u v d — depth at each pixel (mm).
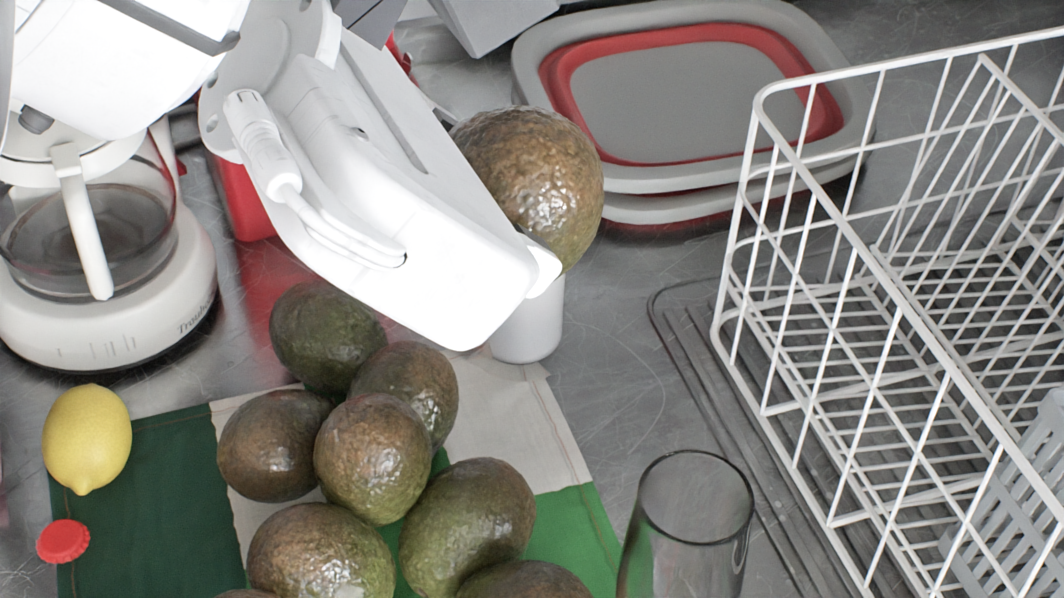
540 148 457
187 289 900
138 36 345
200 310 918
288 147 357
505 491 761
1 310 879
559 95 1077
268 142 347
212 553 801
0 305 879
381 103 409
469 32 365
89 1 334
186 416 876
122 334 875
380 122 398
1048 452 693
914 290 915
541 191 455
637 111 1080
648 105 1086
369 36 412
